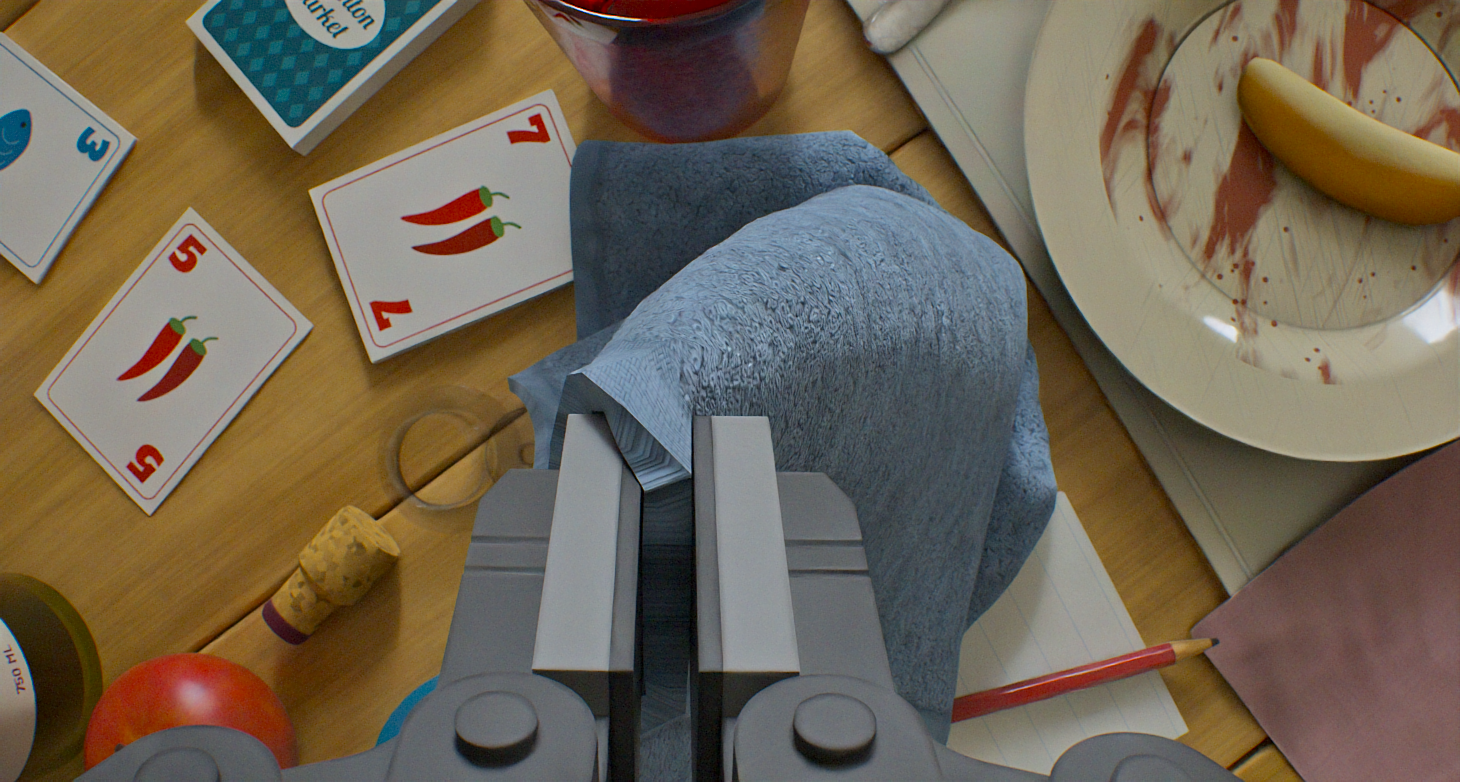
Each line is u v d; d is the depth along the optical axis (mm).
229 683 370
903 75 414
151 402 419
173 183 424
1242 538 404
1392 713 405
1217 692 408
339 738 414
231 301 420
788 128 420
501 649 91
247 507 418
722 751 84
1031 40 413
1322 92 391
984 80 413
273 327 419
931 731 358
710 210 393
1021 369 348
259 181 423
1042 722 404
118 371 420
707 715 86
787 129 420
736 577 93
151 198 423
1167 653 398
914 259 238
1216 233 402
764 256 161
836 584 99
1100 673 398
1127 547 411
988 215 414
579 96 422
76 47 427
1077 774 75
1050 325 415
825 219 213
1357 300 400
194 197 423
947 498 307
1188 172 403
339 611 416
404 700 409
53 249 421
